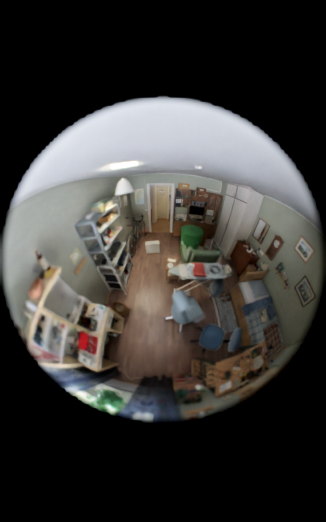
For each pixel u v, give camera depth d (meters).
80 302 1.037
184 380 0.679
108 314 1.219
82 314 1.050
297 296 0.605
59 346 0.375
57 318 0.489
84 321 0.988
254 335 0.973
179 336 1.555
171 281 2.517
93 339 0.861
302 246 0.567
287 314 0.738
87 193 1.146
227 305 1.942
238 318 1.635
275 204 1.106
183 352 1.309
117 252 2.045
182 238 2.863
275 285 1.314
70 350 0.588
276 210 1.133
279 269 1.241
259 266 1.952
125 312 1.712
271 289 1.424
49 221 0.589
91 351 0.715
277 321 0.905
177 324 1.740
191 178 2.675
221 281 2.039
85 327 0.932
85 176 0.913
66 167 0.308
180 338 1.524
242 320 1.475
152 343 1.454
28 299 0.290
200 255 1.778
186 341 1.471
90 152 0.289
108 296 2.087
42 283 0.431
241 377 0.379
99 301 1.712
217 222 3.501
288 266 0.973
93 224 1.061
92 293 1.519
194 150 0.481
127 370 0.988
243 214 1.935
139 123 0.142
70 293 0.943
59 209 0.698
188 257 1.979
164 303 2.088
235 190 2.002
